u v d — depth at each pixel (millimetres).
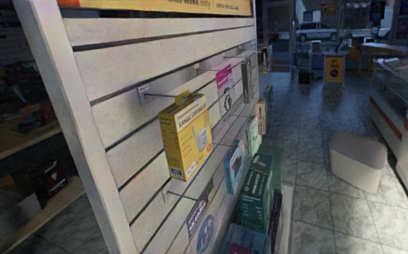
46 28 264
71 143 320
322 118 2902
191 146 395
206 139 451
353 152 1735
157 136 474
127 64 389
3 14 3020
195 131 407
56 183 1573
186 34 594
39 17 257
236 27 1012
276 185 1135
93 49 328
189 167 390
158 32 468
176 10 549
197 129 414
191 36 602
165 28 491
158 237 485
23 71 3183
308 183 1774
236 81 1002
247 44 1163
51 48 269
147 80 452
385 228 1365
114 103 365
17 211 1298
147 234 451
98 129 338
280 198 1070
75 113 299
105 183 348
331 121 2805
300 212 1513
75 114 300
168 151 377
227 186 660
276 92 4052
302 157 2111
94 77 329
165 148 377
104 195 346
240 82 1064
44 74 286
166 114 350
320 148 2239
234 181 666
